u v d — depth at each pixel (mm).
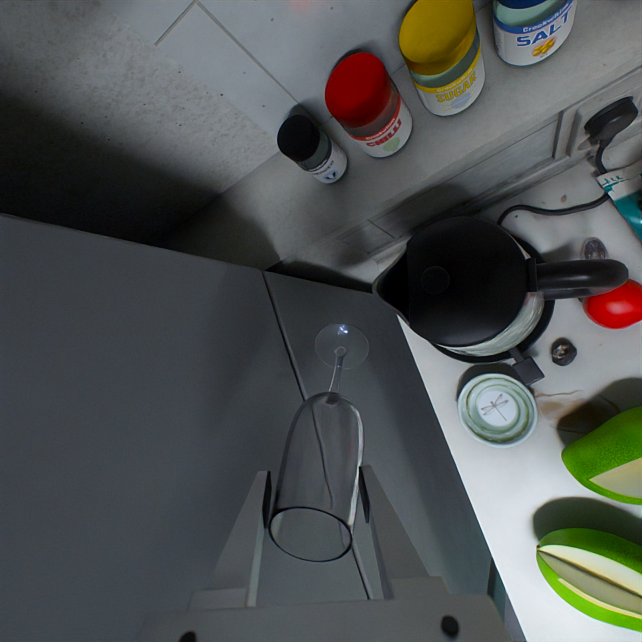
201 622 140
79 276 240
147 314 273
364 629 136
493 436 509
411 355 801
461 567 575
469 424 520
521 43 324
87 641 174
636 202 437
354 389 508
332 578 326
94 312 239
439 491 624
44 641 163
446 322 343
